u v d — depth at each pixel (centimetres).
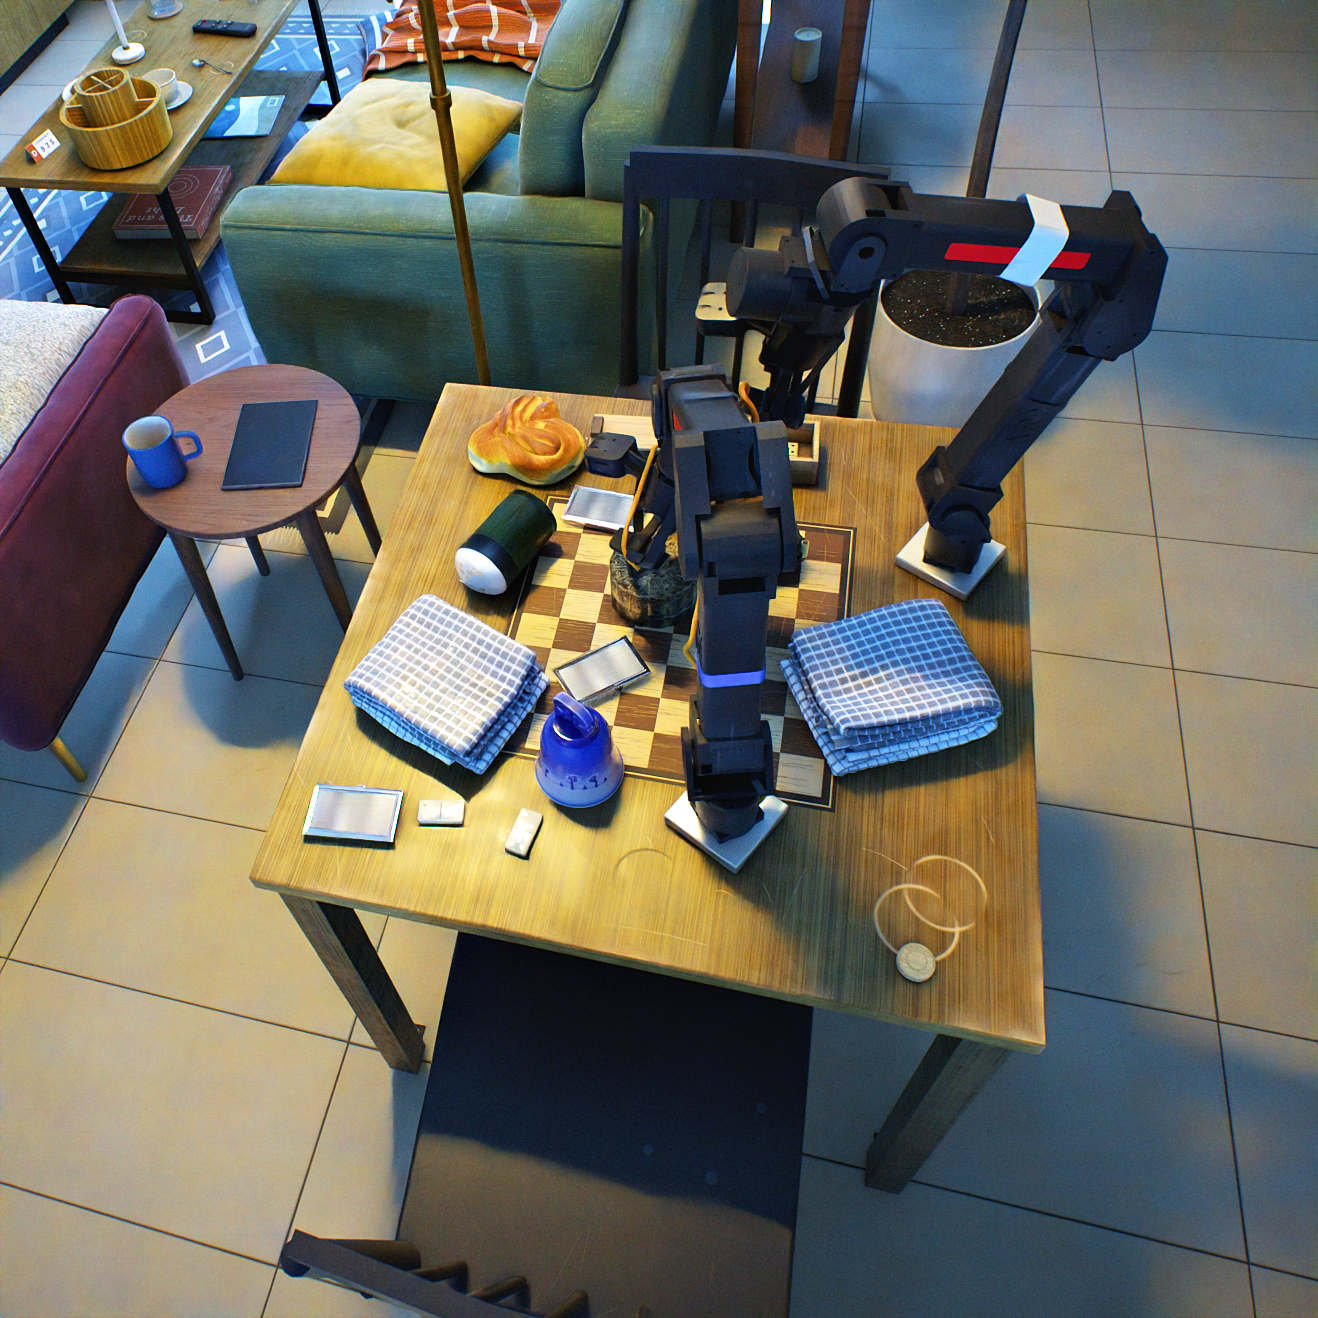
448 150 169.9
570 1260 118.0
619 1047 130.6
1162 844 183.1
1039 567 219.6
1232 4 337.3
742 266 101.4
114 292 312.9
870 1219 155.7
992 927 106.3
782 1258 115.8
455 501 148.5
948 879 109.6
